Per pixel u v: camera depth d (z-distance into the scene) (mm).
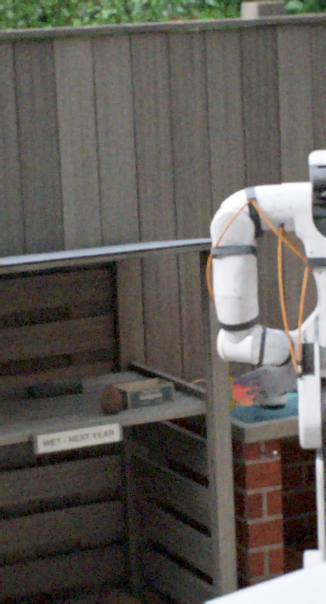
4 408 4152
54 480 4515
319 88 4748
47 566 4541
